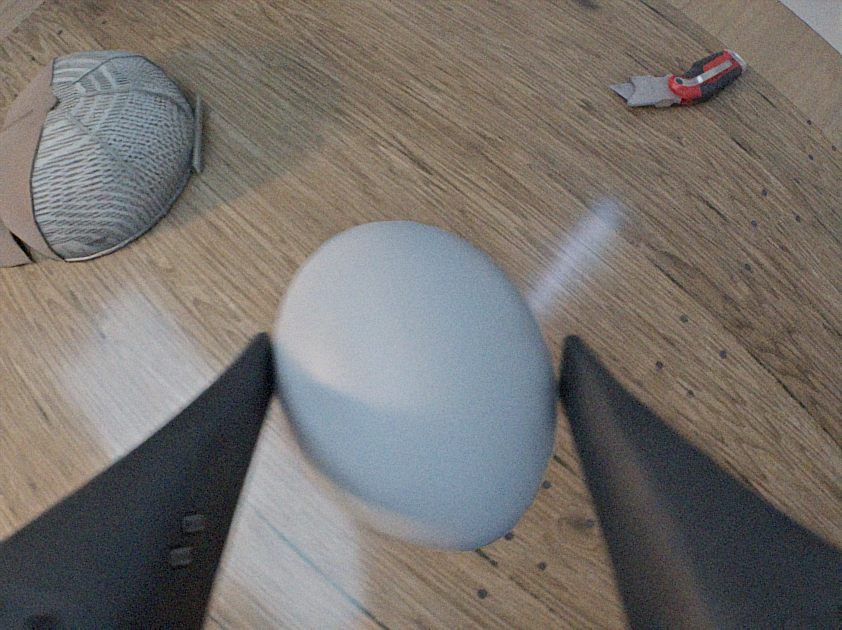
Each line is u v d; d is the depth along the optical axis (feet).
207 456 0.289
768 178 1.560
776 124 1.627
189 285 1.372
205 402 0.329
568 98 1.585
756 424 1.345
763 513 0.238
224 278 1.382
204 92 1.537
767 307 1.438
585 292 1.420
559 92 1.589
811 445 1.333
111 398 1.280
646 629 0.238
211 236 1.412
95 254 1.357
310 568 1.203
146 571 0.206
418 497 0.366
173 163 1.348
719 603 0.193
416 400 0.356
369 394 0.360
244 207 1.438
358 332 0.369
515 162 1.512
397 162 1.494
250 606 1.167
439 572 1.217
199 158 1.443
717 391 1.365
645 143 1.558
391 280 0.383
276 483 1.254
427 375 0.359
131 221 1.332
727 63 1.598
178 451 0.281
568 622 1.193
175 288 1.368
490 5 1.678
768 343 1.409
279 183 1.461
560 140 1.541
